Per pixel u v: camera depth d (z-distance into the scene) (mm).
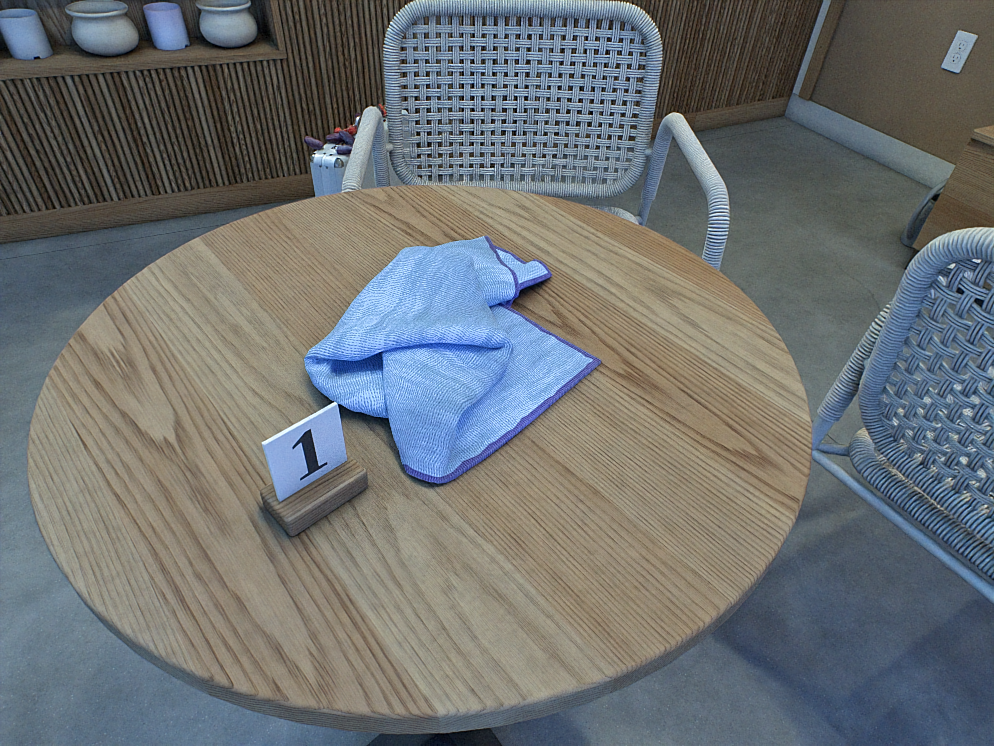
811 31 2788
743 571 410
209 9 1922
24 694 1071
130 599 385
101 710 1055
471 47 2239
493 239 697
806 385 1669
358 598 389
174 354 545
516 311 591
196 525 423
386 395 481
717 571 410
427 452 450
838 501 1401
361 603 386
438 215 731
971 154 1818
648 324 595
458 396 464
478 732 998
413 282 546
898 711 1091
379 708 344
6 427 1487
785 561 1288
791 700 1096
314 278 633
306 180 2285
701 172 1024
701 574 408
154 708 1058
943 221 1925
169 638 369
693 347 572
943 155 2446
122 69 1881
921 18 2405
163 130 2015
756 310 615
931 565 1294
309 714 348
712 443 489
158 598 386
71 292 1865
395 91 1230
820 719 1076
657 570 409
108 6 1925
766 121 2966
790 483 463
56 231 2069
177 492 442
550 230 714
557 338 569
